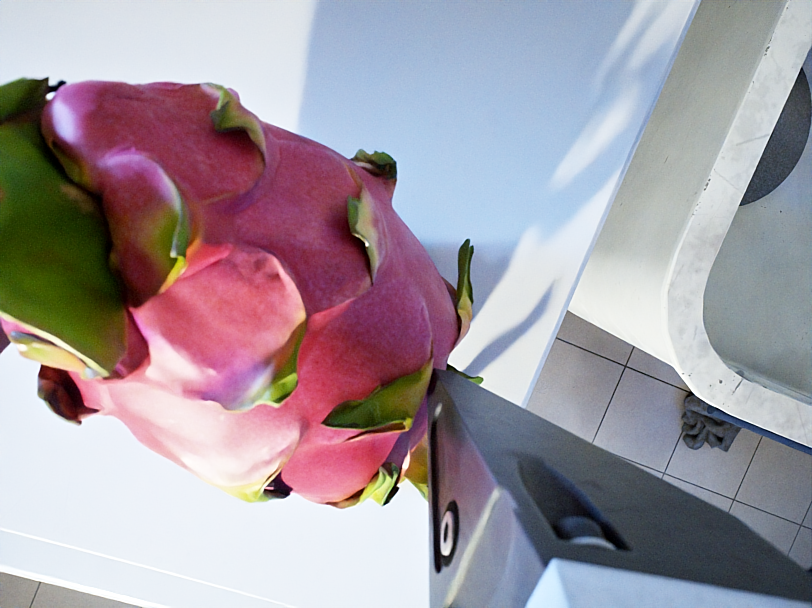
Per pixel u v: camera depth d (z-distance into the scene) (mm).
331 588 173
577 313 505
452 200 166
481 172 166
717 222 289
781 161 558
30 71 145
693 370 297
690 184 321
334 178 90
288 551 170
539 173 169
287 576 171
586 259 178
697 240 289
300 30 154
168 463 162
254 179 74
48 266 62
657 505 63
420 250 112
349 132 159
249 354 77
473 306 170
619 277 368
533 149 168
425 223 165
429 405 104
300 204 82
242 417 85
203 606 171
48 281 61
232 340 76
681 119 366
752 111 285
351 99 158
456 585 67
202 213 68
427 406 106
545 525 52
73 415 91
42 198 59
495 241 169
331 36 156
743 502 1307
